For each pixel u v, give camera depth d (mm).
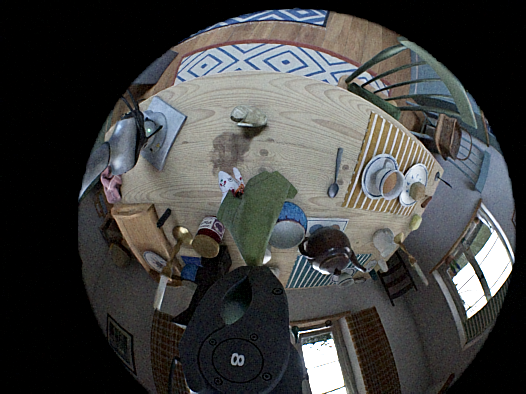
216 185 286
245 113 144
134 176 173
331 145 271
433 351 456
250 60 360
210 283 314
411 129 798
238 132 219
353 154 290
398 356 632
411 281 1058
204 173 258
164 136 148
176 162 215
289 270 576
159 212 280
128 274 591
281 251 483
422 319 824
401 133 244
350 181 340
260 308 74
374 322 848
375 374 479
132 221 246
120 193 165
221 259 378
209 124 188
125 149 58
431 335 608
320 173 316
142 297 560
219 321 59
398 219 486
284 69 468
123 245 553
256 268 128
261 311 72
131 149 75
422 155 289
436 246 876
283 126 230
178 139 182
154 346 287
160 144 154
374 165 302
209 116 176
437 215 873
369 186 345
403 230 550
